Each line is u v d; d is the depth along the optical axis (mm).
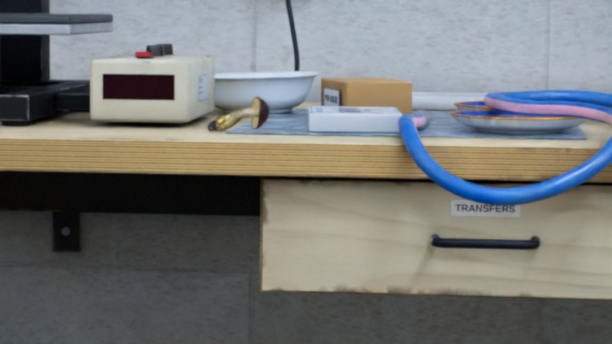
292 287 1794
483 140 1790
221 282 2491
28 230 2515
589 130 1941
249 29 2452
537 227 1760
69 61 2485
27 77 2253
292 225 1787
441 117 2113
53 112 2032
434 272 1776
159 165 1771
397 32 2430
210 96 2067
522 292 1768
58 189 2474
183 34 2463
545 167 1729
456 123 2011
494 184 1761
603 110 1787
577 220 1755
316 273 1789
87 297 2515
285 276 1793
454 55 2424
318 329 2482
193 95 1948
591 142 1775
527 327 2449
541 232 1760
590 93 2067
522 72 2416
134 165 1774
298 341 2487
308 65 2448
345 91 2030
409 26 2427
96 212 2471
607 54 2401
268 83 2117
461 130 1903
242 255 2484
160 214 2491
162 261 2498
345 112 1874
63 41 2483
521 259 1765
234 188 2446
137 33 2470
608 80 2404
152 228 2495
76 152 1779
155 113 1919
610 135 1870
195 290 2496
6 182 2481
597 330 2439
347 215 1780
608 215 1751
